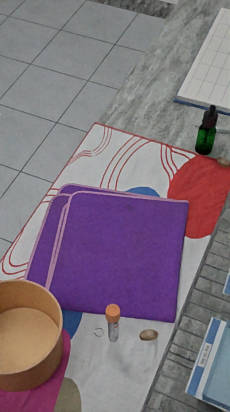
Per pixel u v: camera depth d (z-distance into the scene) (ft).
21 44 8.337
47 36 8.466
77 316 2.222
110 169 2.736
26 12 8.896
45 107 7.414
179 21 3.569
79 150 2.822
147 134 2.898
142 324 2.198
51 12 8.891
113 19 8.752
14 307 2.209
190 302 2.134
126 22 8.696
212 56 3.257
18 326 2.157
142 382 2.047
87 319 2.213
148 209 2.553
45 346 2.103
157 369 1.963
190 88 3.070
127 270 2.342
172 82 3.172
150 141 2.861
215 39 3.367
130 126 2.938
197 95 3.031
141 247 2.418
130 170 2.731
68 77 7.821
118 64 8.006
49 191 2.647
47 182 6.553
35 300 2.151
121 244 2.428
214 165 2.749
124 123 2.954
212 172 2.719
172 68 3.255
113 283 2.302
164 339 2.156
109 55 8.146
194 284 2.177
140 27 8.605
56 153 6.860
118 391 2.026
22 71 7.916
